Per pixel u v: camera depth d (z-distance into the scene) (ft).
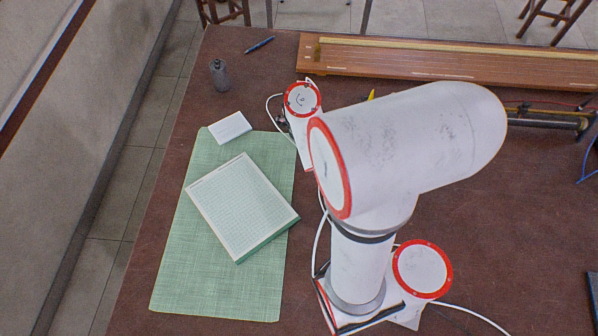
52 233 5.289
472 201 3.277
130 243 6.036
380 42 4.194
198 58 4.196
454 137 1.118
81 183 5.868
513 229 3.141
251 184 3.315
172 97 7.705
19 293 4.764
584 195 3.320
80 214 5.908
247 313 2.761
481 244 3.068
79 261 5.873
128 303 2.795
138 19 7.276
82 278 5.733
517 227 3.151
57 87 5.151
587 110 3.845
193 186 3.299
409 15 9.203
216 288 2.854
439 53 4.128
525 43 8.694
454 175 1.193
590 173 3.442
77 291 5.630
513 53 4.118
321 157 1.241
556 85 3.886
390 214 1.241
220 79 3.764
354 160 1.055
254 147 3.553
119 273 5.779
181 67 8.169
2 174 4.348
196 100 3.866
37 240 5.004
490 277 2.926
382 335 2.696
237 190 3.282
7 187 4.435
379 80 4.044
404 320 2.652
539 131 3.695
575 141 3.634
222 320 2.738
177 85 7.885
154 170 6.769
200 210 3.176
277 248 3.027
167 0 8.564
